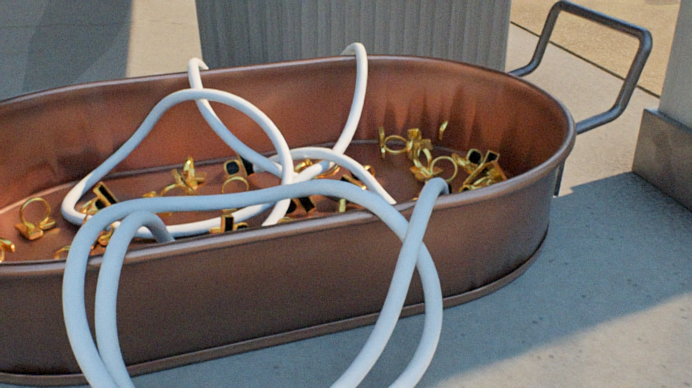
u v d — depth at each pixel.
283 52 0.593
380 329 0.278
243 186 0.480
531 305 0.356
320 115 0.529
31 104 0.450
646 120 0.470
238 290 0.307
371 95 0.529
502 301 0.360
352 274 0.324
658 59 0.729
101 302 0.256
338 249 0.314
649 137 0.470
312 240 0.306
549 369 0.314
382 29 0.607
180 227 0.417
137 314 0.297
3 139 0.442
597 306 0.355
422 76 0.515
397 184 0.480
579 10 0.449
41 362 0.300
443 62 0.504
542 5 0.963
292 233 0.294
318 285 0.320
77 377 0.304
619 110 0.408
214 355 0.320
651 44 0.394
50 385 0.306
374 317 0.340
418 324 0.344
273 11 0.575
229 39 0.575
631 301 0.358
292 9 0.578
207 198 0.328
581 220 0.433
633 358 0.320
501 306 0.356
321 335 0.335
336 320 0.335
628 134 0.555
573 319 0.346
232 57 0.583
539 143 0.446
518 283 0.374
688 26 0.428
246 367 0.318
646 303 0.357
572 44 0.785
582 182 0.480
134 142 0.485
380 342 0.277
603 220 0.433
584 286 0.371
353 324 0.338
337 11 0.589
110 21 0.922
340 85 0.523
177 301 0.300
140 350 0.307
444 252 0.335
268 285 0.311
